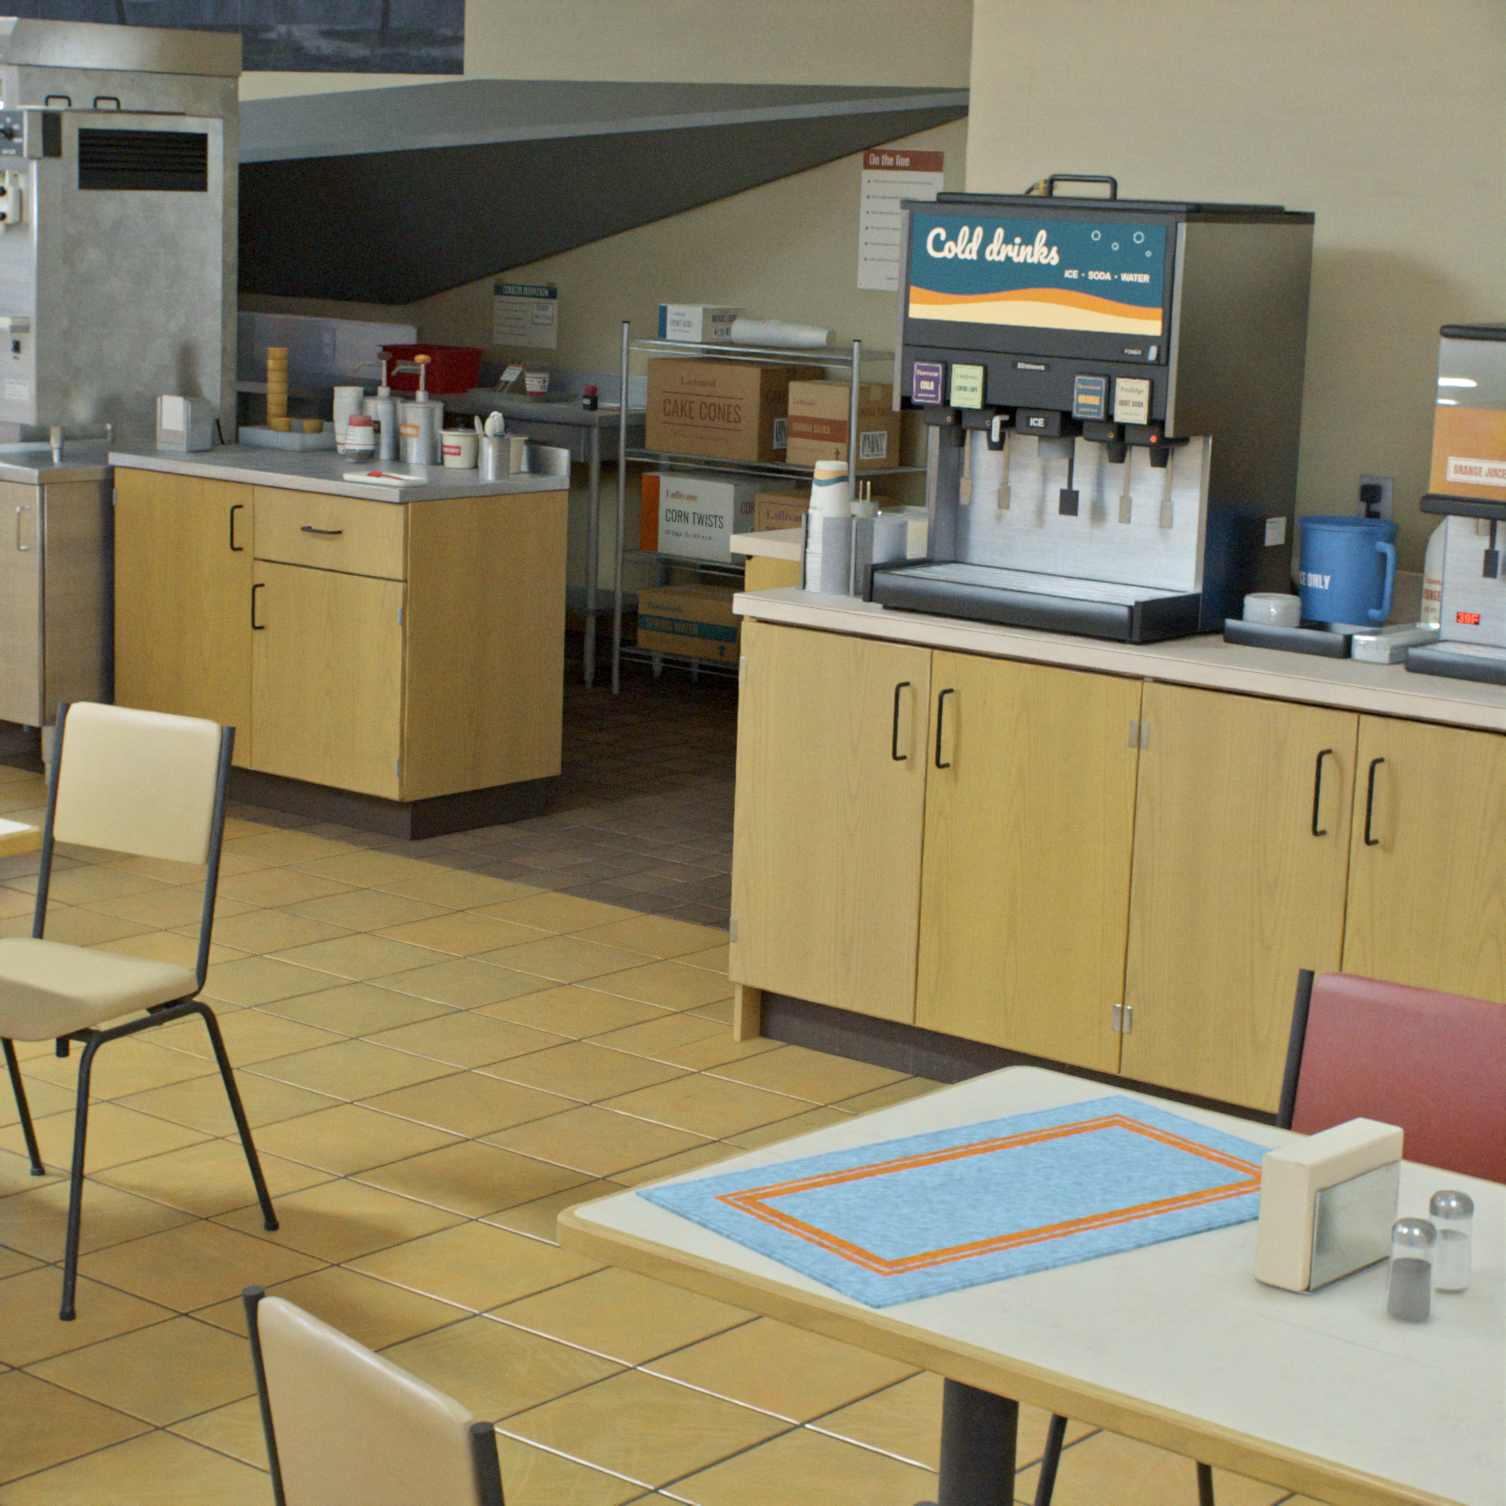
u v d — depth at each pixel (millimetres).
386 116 10720
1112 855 5773
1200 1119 3386
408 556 7977
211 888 5075
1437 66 5995
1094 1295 2842
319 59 11661
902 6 10010
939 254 5959
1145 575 5998
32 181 8427
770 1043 6410
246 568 8329
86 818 5195
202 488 8401
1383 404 6146
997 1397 3147
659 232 10740
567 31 10895
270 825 8288
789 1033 6408
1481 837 5307
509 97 10734
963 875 5989
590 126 10165
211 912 5078
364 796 8249
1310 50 6158
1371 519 6010
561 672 8473
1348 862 5476
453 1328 4794
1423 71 6014
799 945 6259
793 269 10400
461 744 8217
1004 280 5874
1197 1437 2558
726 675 10207
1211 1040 5685
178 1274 4978
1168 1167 3204
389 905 7457
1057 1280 2877
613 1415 4485
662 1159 5647
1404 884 5407
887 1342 2755
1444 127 6000
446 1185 5455
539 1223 5278
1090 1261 2931
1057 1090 3473
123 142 8628
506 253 11016
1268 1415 2581
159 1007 4990
